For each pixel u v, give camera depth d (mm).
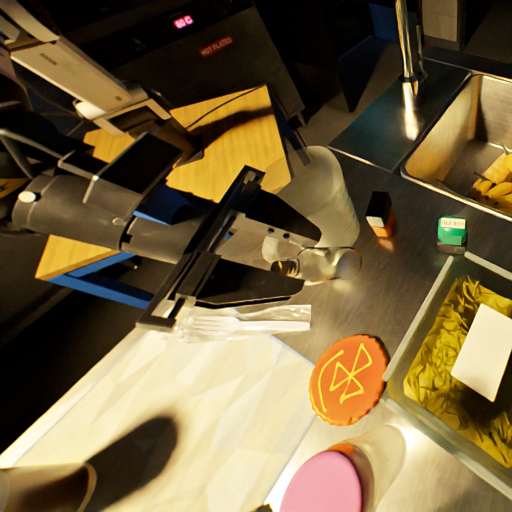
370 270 446
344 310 410
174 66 1195
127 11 1023
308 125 2012
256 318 405
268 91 796
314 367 367
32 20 294
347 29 2930
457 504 293
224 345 383
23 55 359
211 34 1272
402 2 515
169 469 310
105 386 357
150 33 1097
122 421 336
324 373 355
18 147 164
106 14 1006
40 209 184
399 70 2442
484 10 3189
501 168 831
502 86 778
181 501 296
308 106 2146
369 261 455
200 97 1319
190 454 318
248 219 266
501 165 838
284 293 253
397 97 723
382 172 570
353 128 652
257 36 1452
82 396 351
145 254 217
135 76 1099
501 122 871
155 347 383
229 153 644
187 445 322
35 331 1210
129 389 355
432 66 813
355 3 3343
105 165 176
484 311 311
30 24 295
